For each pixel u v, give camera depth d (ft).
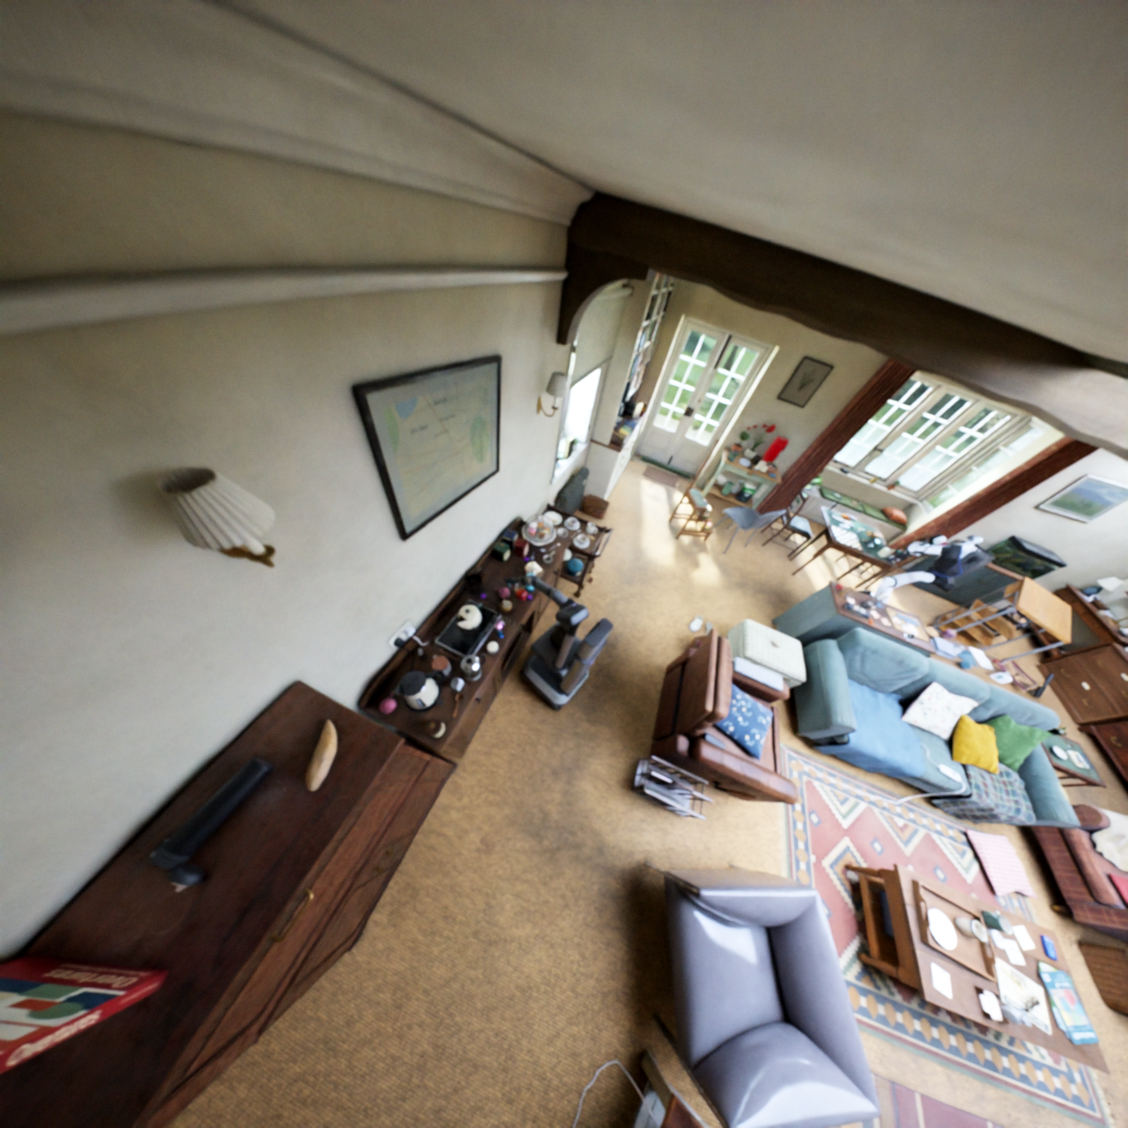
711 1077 3.537
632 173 2.423
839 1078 3.431
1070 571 12.688
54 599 1.505
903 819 7.624
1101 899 6.123
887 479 15.422
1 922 1.685
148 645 1.968
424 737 4.510
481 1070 4.190
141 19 0.967
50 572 1.461
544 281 4.573
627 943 5.368
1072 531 11.715
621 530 12.998
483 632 5.638
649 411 15.732
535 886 5.639
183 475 1.659
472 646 5.417
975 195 0.995
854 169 1.134
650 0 0.625
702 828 6.749
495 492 6.079
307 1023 4.141
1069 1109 4.702
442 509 4.510
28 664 1.493
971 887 6.862
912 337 3.974
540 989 4.826
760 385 12.536
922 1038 5.115
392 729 6.091
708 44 0.713
